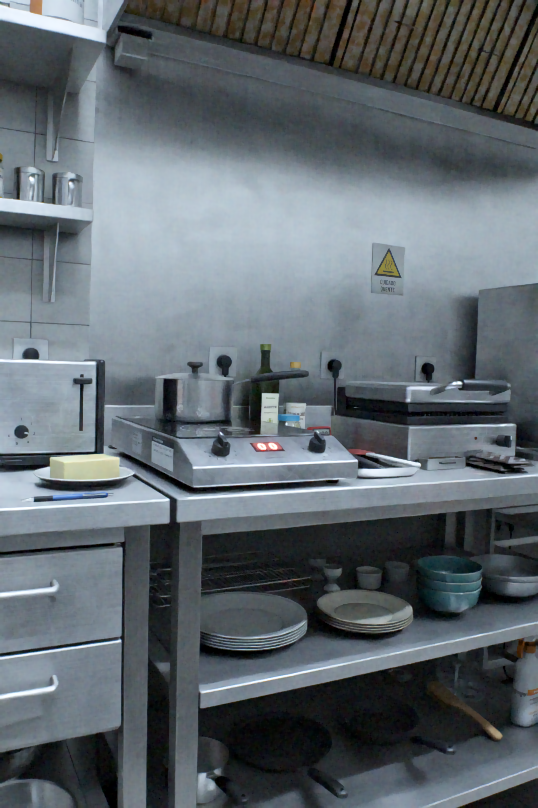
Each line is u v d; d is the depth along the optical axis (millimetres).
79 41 1329
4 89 1525
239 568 1751
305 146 1886
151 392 1729
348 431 1634
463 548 2146
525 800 1693
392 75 1859
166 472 1186
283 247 1874
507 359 2022
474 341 2212
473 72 1942
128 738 1071
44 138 1572
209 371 1793
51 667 997
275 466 1133
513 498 1433
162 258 1721
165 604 1529
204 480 1077
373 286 2015
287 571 1739
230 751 1551
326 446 1235
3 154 1534
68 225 1522
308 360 1933
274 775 1462
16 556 968
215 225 1780
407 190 2054
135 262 1690
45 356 1600
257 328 1854
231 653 1278
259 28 1665
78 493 1053
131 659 1065
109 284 1664
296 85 1840
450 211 2135
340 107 1930
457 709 1732
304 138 1883
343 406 1682
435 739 1488
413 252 2078
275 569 1824
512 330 2004
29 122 1555
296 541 1956
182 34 1577
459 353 2186
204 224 1766
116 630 1039
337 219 1948
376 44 1797
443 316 2147
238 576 1753
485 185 2195
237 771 1473
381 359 2048
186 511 1050
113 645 1038
